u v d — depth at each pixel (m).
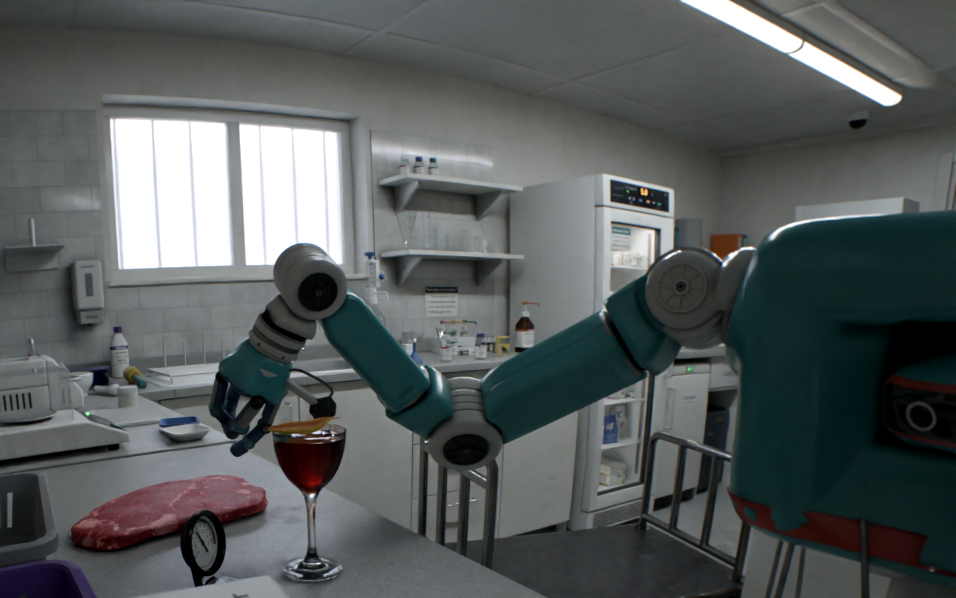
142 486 0.939
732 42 2.127
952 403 0.354
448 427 0.759
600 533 2.338
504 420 0.743
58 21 2.088
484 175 3.056
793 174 3.438
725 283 0.540
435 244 3.028
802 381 0.465
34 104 2.189
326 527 0.736
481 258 2.983
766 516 0.512
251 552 0.672
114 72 2.272
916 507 0.424
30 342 1.623
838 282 0.421
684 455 2.085
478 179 3.047
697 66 2.416
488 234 3.145
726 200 3.911
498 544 2.297
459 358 2.719
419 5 2.073
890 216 0.396
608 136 3.365
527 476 2.809
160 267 2.656
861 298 0.410
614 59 2.455
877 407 0.444
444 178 2.711
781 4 1.790
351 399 2.340
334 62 2.612
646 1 1.883
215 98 2.453
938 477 0.413
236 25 2.262
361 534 0.708
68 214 2.338
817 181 3.313
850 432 0.457
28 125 2.195
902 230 0.383
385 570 0.611
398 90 2.766
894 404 0.400
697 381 3.254
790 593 1.209
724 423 3.583
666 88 2.748
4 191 2.223
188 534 0.554
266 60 2.493
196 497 0.810
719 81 2.561
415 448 2.510
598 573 1.995
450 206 3.015
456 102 2.903
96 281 2.354
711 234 3.970
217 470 1.009
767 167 3.582
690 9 1.901
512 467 2.756
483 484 1.685
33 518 0.731
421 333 3.110
